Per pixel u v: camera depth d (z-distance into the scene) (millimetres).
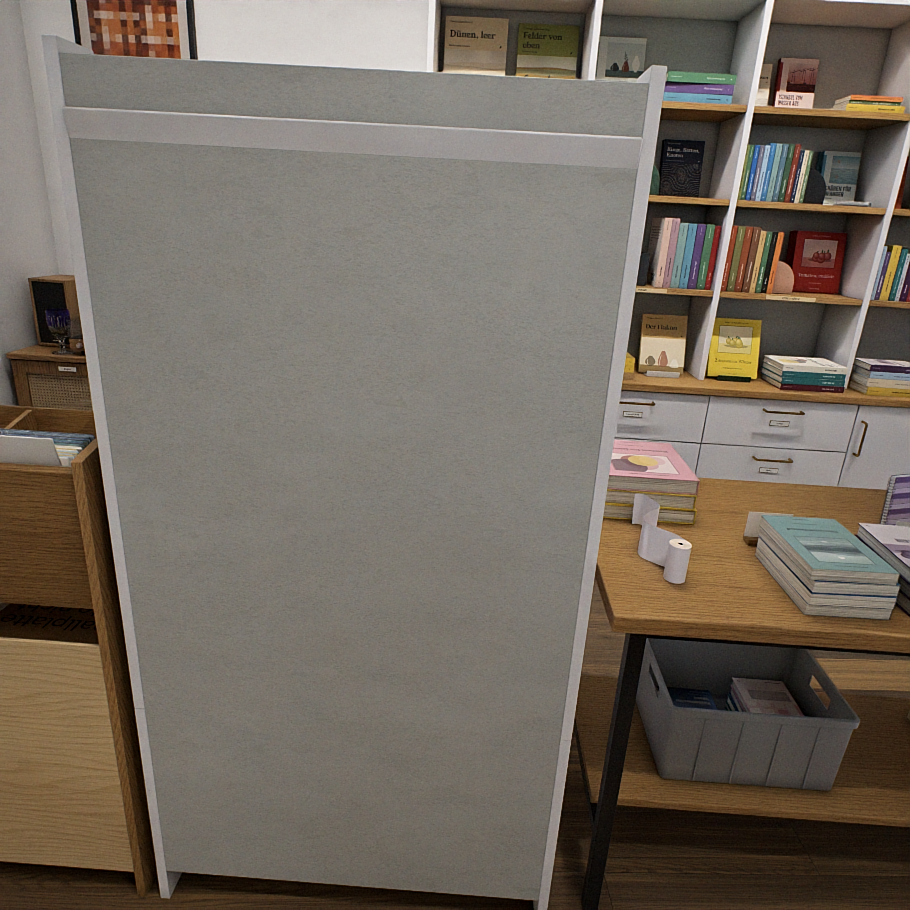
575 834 1558
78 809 1289
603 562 1254
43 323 2829
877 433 2698
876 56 2619
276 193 890
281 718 1191
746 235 2624
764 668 1670
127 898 1359
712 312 2700
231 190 892
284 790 1249
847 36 2601
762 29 2361
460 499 1031
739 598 1157
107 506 1061
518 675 1138
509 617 1099
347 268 920
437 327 942
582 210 881
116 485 1048
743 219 2843
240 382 982
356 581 1088
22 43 2728
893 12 2401
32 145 2827
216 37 2709
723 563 1276
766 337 3007
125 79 851
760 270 2663
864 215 2692
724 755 1418
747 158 2528
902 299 2679
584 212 882
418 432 996
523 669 1133
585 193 874
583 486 1014
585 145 848
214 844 1305
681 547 1174
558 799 1227
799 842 1570
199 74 846
